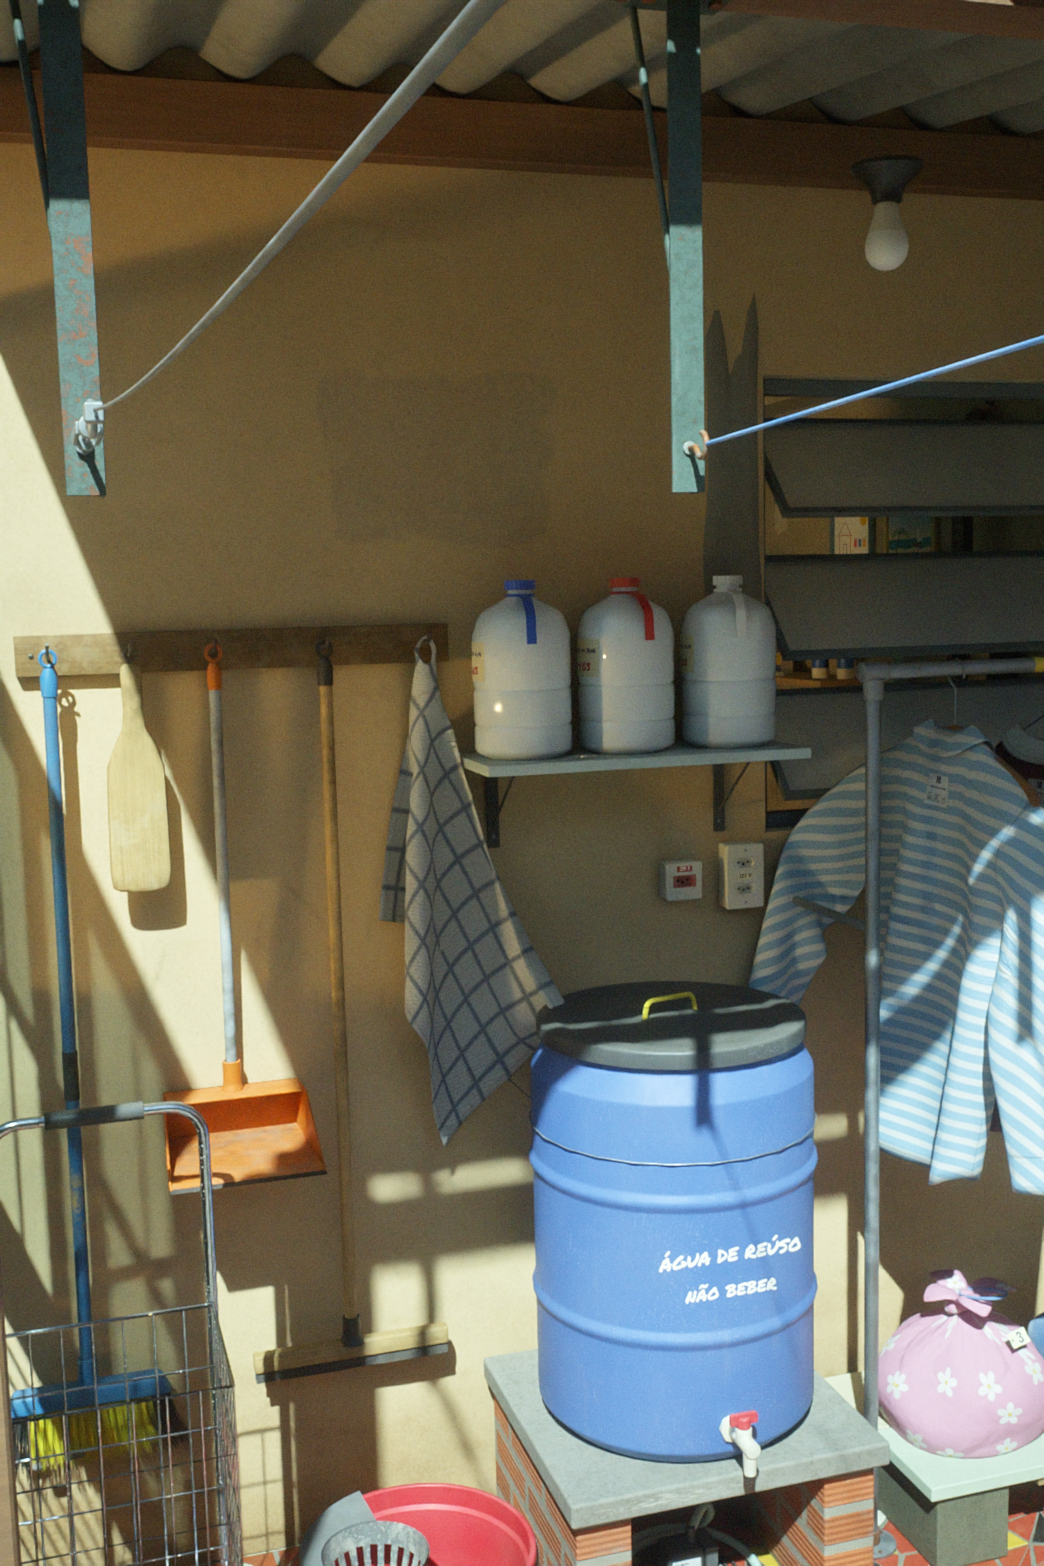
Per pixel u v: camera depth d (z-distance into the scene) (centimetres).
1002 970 242.4
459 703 269.9
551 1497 249.5
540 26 209.8
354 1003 270.3
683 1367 240.0
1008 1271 316.5
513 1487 271.7
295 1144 259.6
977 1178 255.8
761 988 287.0
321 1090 270.3
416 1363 280.9
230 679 257.9
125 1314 264.6
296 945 266.1
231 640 255.0
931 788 263.9
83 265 127.3
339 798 265.5
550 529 271.2
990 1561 268.5
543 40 216.7
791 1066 245.0
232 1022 260.1
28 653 246.1
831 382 288.9
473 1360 284.2
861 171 215.1
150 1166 263.0
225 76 246.0
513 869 276.1
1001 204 289.4
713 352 275.8
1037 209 291.8
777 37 217.8
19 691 248.3
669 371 274.3
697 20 140.1
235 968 263.4
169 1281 266.2
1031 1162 242.4
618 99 266.2
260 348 253.3
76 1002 256.3
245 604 257.3
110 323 246.2
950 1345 276.1
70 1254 260.7
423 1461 283.5
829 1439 250.9
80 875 254.3
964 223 287.6
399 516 263.3
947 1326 279.6
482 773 251.9
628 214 269.0
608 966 283.5
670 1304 239.0
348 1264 267.8
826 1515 250.5
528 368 266.9
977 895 247.7
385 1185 275.6
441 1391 283.0
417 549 264.8
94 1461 265.9
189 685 256.0
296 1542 278.0
